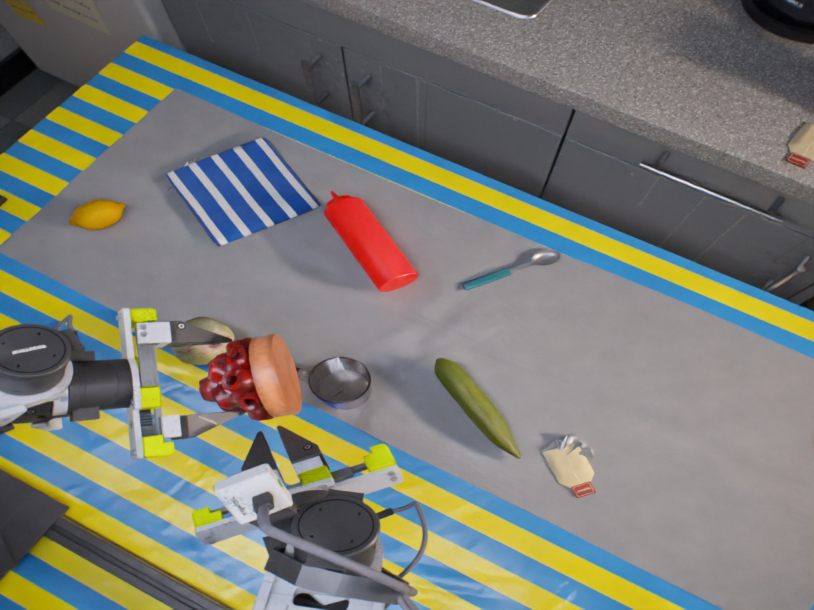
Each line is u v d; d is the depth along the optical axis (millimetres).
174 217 1150
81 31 1697
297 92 1547
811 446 1015
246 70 1567
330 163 1188
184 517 986
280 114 1224
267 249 1131
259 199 1155
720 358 1062
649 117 1024
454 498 993
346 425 1031
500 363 1060
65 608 946
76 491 1000
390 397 1043
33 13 1733
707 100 1034
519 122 1250
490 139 1347
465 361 1060
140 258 1127
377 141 1203
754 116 1024
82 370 690
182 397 1047
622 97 1037
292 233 1141
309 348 1072
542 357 1063
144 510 990
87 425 1033
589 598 946
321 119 1220
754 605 941
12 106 2111
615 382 1049
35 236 1142
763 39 1073
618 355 1065
